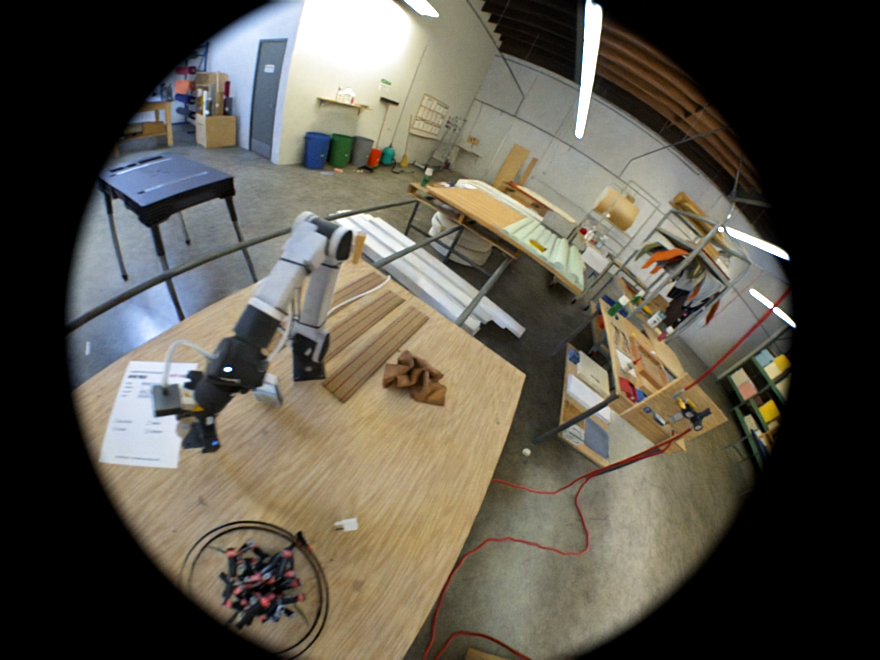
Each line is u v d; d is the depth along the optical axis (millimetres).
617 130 5076
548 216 7590
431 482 561
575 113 5406
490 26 4125
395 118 4702
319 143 3317
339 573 354
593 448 1470
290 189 2842
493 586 895
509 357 2163
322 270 450
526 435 1649
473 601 821
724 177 3784
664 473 1874
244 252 1345
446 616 744
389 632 295
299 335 532
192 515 305
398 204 2122
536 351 2390
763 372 4020
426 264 2395
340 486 480
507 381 903
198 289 1384
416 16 2792
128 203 665
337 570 357
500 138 6826
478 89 6138
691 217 1869
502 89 5938
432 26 3199
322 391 618
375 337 809
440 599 793
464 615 762
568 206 7081
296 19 1755
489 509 1199
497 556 1017
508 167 7272
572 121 5572
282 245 2031
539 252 2039
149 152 2357
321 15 1866
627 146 5175
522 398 1883
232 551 248
